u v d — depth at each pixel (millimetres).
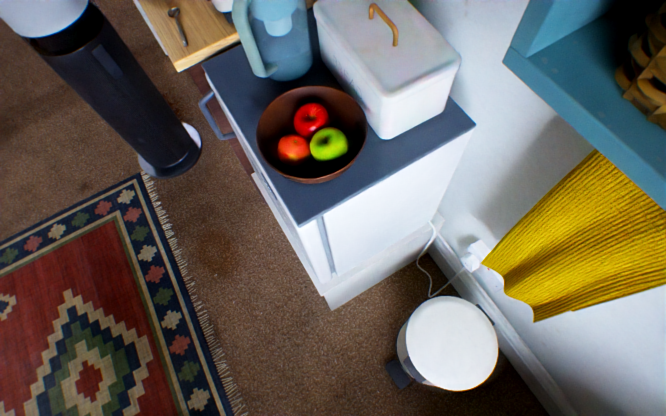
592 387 951
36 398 1392
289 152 648
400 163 684
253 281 1503
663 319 638
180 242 1600
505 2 596
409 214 959
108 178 1766
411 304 1413
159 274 1545
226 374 1372
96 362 1425
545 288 708
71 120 1931
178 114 1883
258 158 717
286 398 1322
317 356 1369
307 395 1320
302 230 680
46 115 1961
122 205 1693
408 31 647
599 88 255
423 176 781
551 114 628
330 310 1430
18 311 1535
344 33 659
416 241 1203
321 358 1365
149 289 1523
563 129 621
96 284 1552
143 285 1532
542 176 722
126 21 2201
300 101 705
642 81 230
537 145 692
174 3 911
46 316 1516
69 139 1882
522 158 747
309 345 1386
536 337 1082
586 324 838
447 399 1277
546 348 1063
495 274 1034
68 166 1815
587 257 560
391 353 1350
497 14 622
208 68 822
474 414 1253
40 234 1671
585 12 261
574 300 663
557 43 274
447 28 748
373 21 664
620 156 243
